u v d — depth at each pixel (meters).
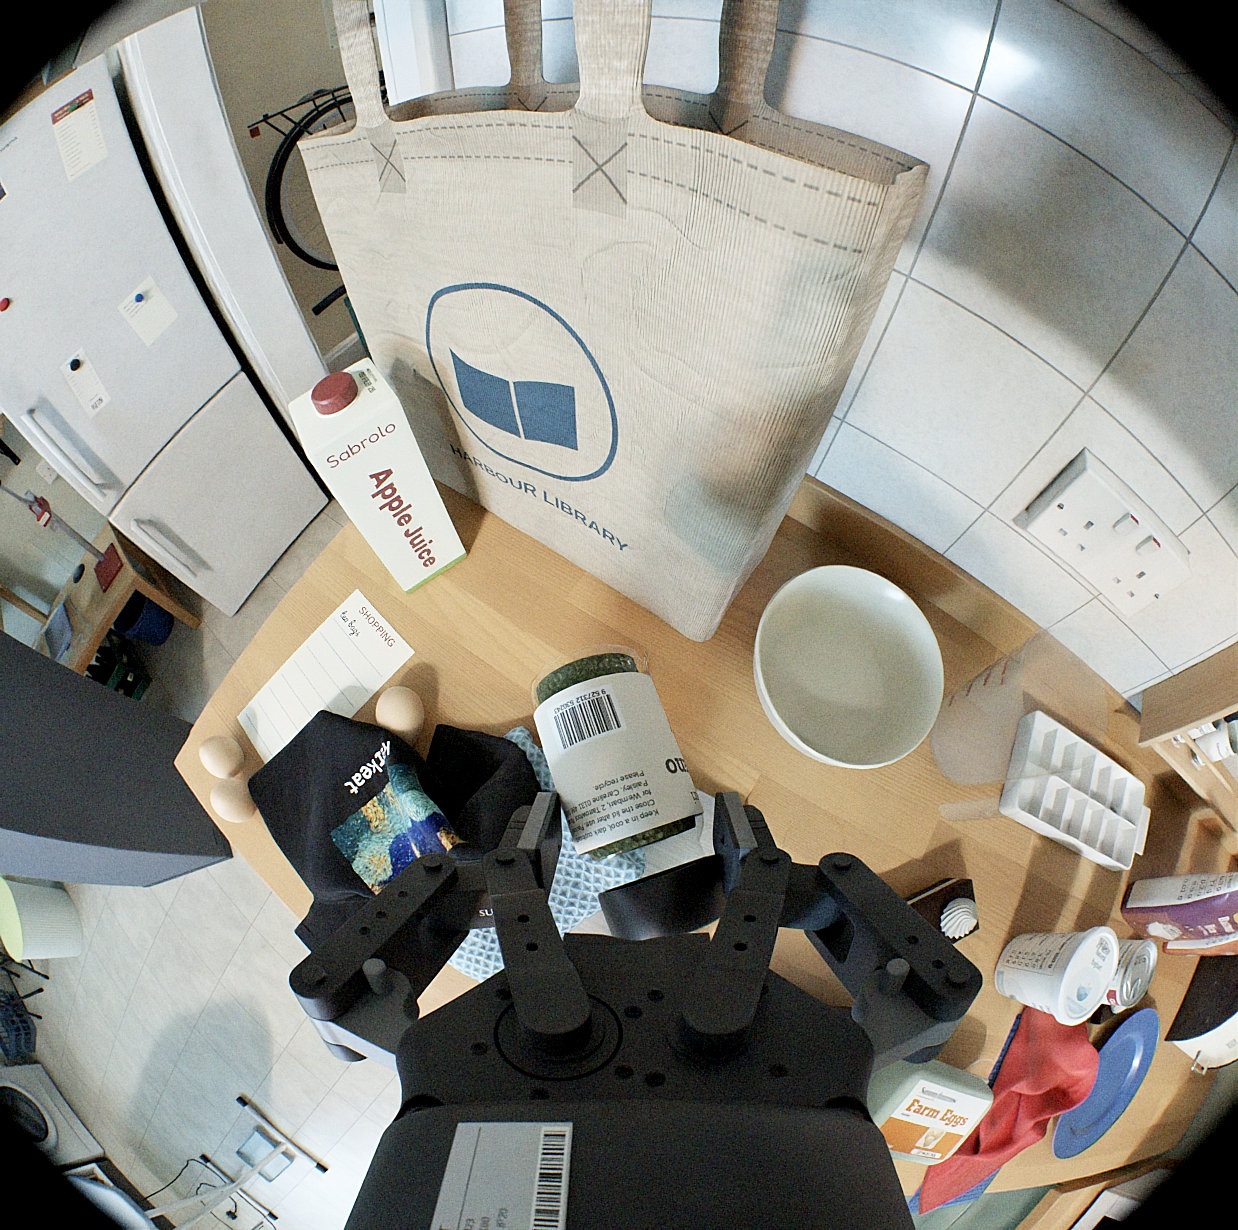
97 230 0.370
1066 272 0.163
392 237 0.223
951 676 0.434
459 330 0.263
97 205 0.326
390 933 0.085
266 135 0.814
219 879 1.055
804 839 0.375
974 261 0.204
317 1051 0.858
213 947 0.951
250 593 1.459
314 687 0.419
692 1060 0.057
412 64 0.217
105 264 0.446
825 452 0.421
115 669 1.122
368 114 0.141
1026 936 0.301
